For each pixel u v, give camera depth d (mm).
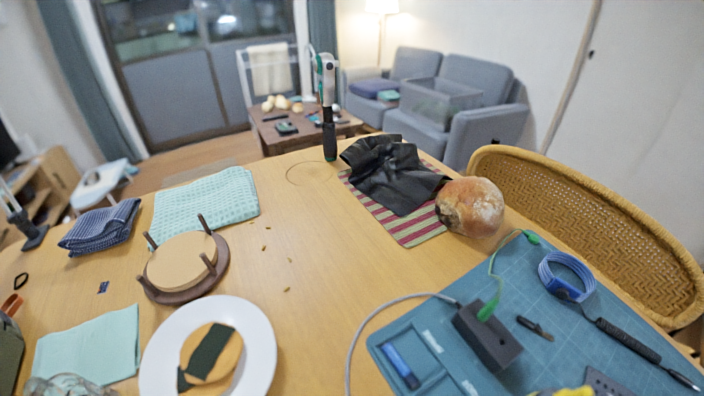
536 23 1221
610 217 309
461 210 300
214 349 188
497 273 270
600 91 1092
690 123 712
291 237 319
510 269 273
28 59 1054
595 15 944
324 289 260
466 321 204
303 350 209
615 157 1133
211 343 193
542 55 1279
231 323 218
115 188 1643
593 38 1007
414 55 1904
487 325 199
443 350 201
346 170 444
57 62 1138
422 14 1968
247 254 295
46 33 988
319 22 2040
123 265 270
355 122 1446
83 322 203
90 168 1766
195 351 185
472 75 1499
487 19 1491
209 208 347
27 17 903
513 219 347
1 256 254
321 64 352
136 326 209
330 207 367
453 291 254
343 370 196
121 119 1670
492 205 288
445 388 180
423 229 328
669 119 799
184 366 175
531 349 198
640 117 944
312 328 226
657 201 955
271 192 396
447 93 1619
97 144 1633
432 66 1791
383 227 335
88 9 1147
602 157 1204
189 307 220
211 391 164
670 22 636
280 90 1993
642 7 719
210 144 2199
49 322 194
